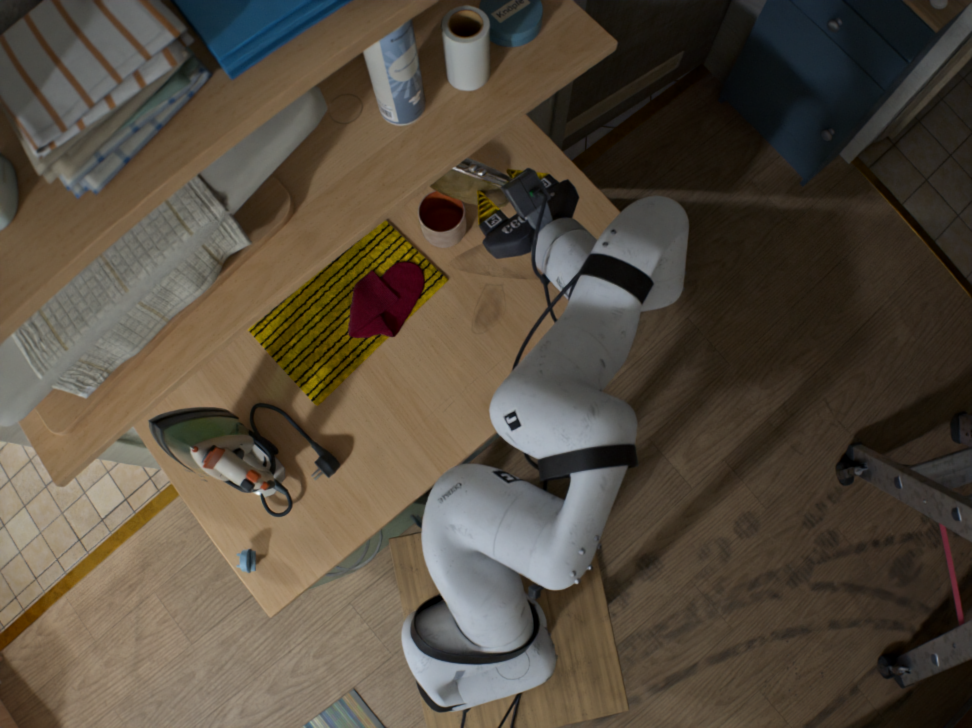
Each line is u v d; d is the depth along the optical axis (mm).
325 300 1287
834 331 2180
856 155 2233
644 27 1855
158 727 1952
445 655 804
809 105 1954
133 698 1969
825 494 2081
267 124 744
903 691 1957
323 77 565
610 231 791
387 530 1617
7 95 483
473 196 1037
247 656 1999
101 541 2064
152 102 519
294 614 2024
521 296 1291
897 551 2043
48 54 491
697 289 2208
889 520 2063
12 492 2091
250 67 550
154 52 488
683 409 2135
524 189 860
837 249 2233
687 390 2146
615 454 672
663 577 2040
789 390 2144
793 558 2045
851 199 2268
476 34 790
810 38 1764
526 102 883
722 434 2120
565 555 678
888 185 2280
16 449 2119
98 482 2099
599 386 752
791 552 2049
